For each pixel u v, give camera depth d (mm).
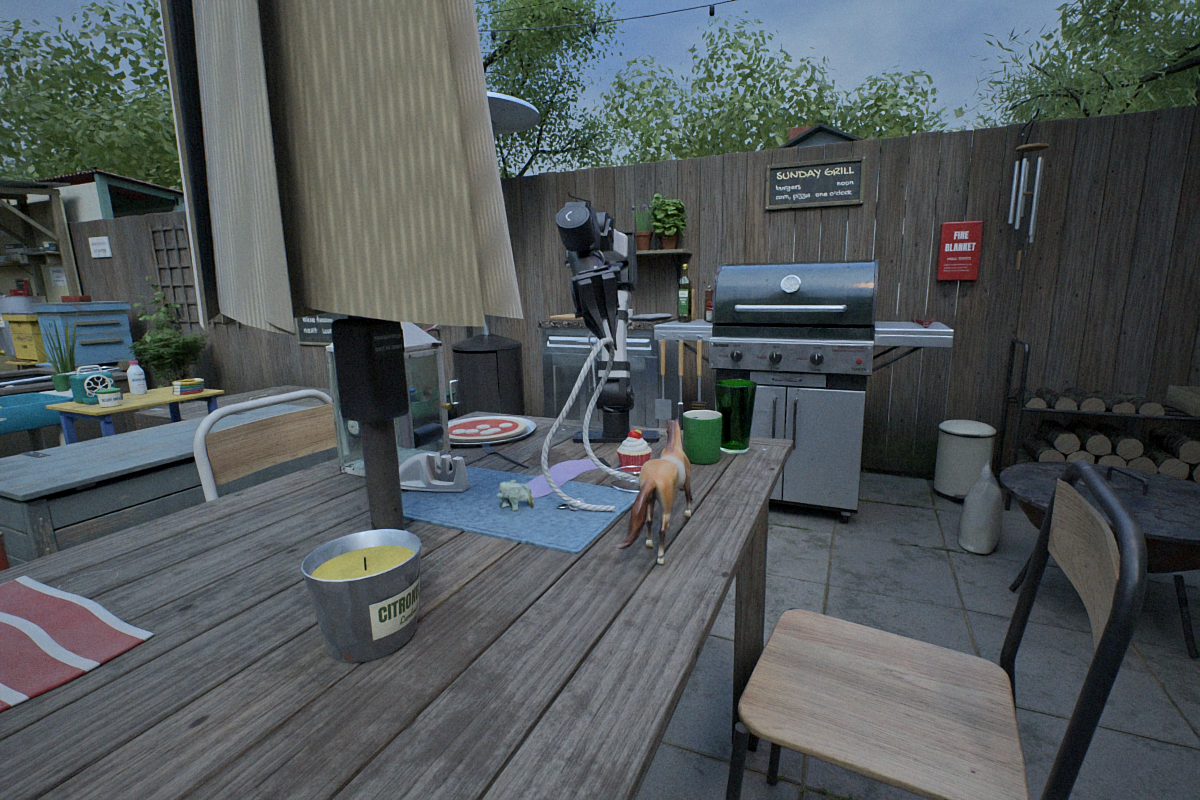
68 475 1689
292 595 662
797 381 2436
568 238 913
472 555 754
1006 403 2838
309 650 561
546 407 3287
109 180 5866
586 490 975
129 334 5555
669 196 3384
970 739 792
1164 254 2548
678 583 676
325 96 526
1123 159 2542
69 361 4073
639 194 3454
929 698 870
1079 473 779
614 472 953
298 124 528
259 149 493
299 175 534
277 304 515
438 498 948
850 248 3049
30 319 5287
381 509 732
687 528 827
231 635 587
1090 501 1710
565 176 3624
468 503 924
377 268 550
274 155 489
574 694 495
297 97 525
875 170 2934
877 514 2660
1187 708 1439
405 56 538
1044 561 898
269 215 500
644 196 3444
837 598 1962
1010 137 2688
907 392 3072
